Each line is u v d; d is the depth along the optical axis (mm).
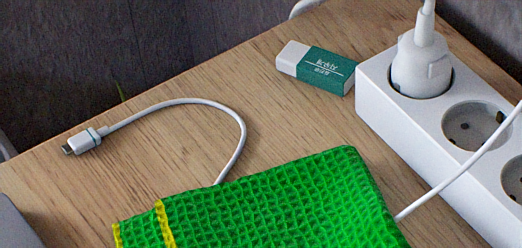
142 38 1214
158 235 605
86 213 628
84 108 1237
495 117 612
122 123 666
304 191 614
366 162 638
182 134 662
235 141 655
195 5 1188
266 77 688
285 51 684
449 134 607
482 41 722
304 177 618
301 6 712
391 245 562
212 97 680
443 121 604
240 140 652
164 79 1283
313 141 651
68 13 1126
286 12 981
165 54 1254
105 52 1196
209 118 669
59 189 640
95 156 655
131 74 1244
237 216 607
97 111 1253
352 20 716
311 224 599
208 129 663
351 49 699
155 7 1193
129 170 646
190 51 1275
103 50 1192
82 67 1191
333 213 598
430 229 604
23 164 655
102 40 1181
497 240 583
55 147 662
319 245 588
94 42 1176
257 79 687
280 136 656
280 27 717
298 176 619
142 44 1221
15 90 1157
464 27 733
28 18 1100
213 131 662
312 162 621
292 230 598
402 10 719
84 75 1201
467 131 607
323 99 673
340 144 648
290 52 683
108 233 617
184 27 1241
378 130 645
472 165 580
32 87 1168
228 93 681
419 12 583
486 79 674
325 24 716
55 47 1148
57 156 657
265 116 667
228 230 601
